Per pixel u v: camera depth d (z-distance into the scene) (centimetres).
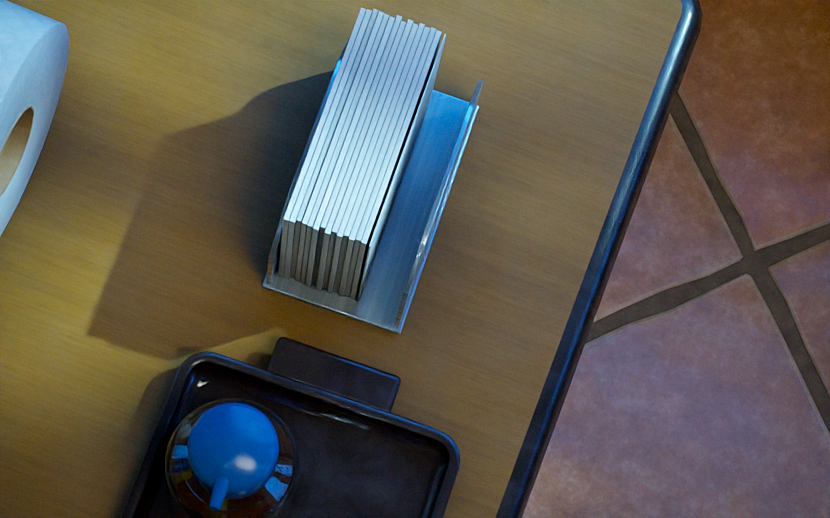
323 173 106.5
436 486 112.1
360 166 106.6
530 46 119.2
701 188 194.5
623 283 191.8
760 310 192.1
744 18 198.8
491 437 113.6
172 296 114.2
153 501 111.0
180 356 113.5
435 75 112.9
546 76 118.8
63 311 113.6
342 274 111.1
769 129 196.3
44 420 112.1
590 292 116.1
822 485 188.6
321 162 106.7
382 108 107.8
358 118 107.2
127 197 115.4
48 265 114.2
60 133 116.0
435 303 115.2
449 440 111.7
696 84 196.9
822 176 195.6
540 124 118.1
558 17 119.7
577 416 188.5
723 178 194.9
